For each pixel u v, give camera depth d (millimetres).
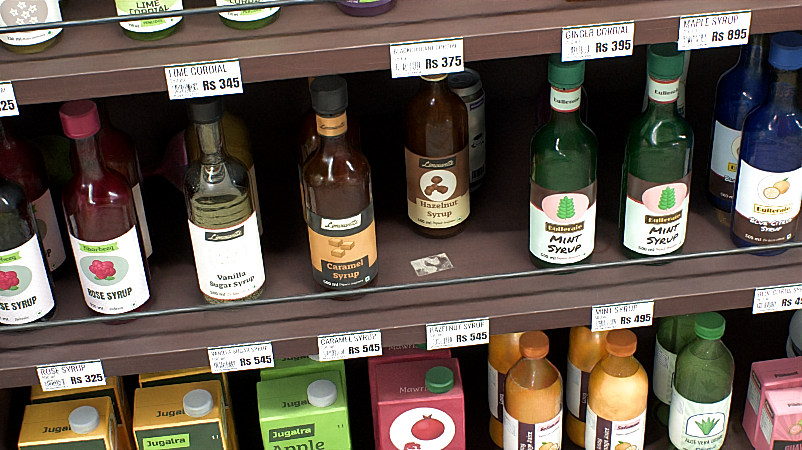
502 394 1552
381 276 1358
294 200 1469
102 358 1280
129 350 1287
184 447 1427
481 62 1574
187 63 1099
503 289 1333
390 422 1433
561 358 1729
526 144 1534
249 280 1308
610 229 1401
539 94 1371
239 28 1141
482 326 1305
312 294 1274
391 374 1449
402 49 1112
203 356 1291
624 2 1146
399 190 1474
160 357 1286
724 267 1344
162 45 1125
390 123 1582
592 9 1139
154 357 1285
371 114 1600
